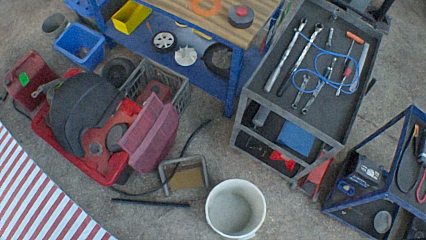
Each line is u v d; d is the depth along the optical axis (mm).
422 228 1517
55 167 1790
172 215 1700
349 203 1239
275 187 1779
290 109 1102
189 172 1806
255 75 1158
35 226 918
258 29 1204
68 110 1419
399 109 2016
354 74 1176
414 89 2099
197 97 2017
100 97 1517
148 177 1790
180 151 1863
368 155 1864
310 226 1676
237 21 1151
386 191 935
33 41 2226
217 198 1743
